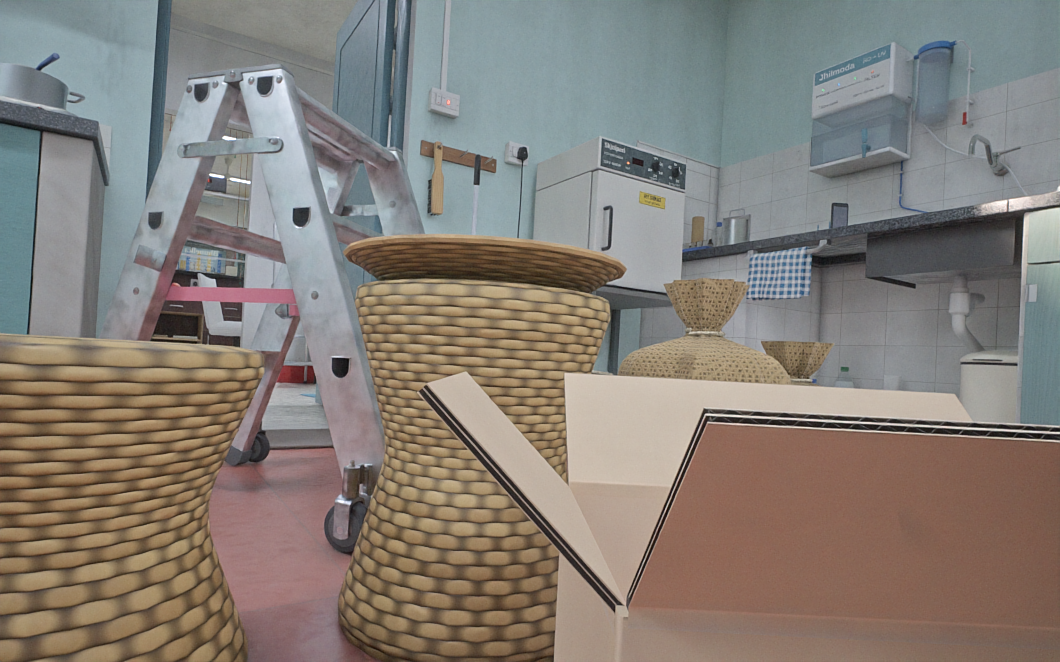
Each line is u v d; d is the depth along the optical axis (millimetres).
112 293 1911
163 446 438
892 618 224
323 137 1258
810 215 2952
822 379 2855
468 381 396
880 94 2527
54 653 397
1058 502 168
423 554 596
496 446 264
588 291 693
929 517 175
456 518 600
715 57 3412
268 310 1463
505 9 2670
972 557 191
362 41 2829
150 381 412
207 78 1043
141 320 1072
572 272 620
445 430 608
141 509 443
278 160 992
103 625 418
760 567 200
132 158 1934
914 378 2517
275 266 4519
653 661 224
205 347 467
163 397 424
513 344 586
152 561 455
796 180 3027
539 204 2679
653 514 447
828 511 175
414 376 605
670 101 3228
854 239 2248
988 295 2314
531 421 618
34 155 1396
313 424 2377
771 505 173
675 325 2921
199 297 1075
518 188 2723
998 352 1955
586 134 2926
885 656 225
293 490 1265
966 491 165
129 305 1082
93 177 1511
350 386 938
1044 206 1721
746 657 225
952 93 2467
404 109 2488
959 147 2424
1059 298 1688
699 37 3339
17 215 1381
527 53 2736
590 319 630
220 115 1041
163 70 2027
